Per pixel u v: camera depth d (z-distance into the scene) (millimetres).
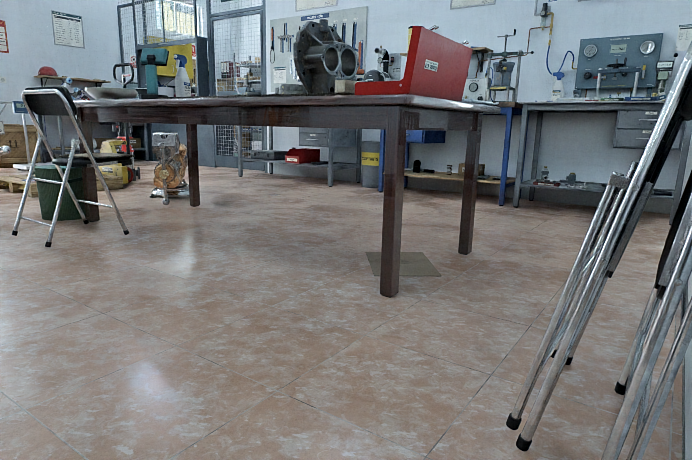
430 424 1052
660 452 977
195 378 1218
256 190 4664
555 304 1794
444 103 1787
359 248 2548
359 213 3567
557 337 1193
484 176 4297
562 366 899
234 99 2036
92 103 2683
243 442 978
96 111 2809
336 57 1966
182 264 2188
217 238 2695
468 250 2458
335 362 1317
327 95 1783
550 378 912
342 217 3396
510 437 1013
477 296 1861
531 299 1841
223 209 3601
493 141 4576
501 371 1289
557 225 3289
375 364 1311
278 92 2353
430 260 2349
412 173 4642
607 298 1872
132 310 1645
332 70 1959
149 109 2511
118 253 2345
